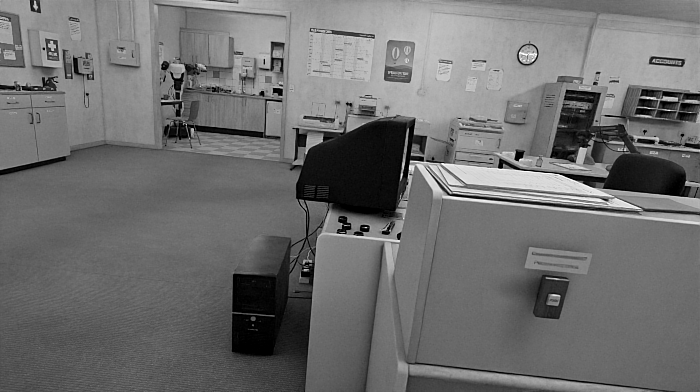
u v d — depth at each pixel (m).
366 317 1.475
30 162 4.443
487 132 5.342
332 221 1.620
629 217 0.671
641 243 0.681
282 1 5.665
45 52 4.823
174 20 8.122
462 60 5.768
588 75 5.744
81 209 3.411
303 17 5.709
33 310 1.984
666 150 5.402
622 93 5.789
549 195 0.739
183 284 2.367
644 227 0.673
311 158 1.775
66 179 4.232
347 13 5.668
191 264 2.624
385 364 0.955
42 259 2.497
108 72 6.047
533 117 5.938
